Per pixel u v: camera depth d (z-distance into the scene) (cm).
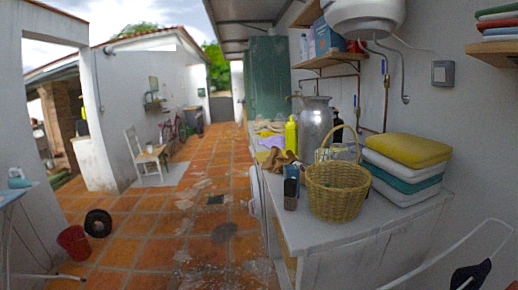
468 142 41.3
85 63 165.8
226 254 135.3
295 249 38.4
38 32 83.7
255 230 163.1
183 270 117.3
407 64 63.4
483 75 32.7
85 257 107.6
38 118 222.6
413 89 63.0
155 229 160.8
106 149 203.1
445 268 45.2
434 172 43.5
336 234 41.3
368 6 47.1
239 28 288.1
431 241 52.2
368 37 65.0
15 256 53.5
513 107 25.0
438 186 46.8
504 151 28.8
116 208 189.9
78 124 198.8
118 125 235.4
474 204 38.3
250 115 334.8
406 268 54.2
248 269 120.7
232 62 666.1
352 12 51.5
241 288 104.9
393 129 78.3
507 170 27.7
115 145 224.8
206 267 121.8
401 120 72.5
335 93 130.4
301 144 82.6
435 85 49.5
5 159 63.2
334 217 44.7
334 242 39.7
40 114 222.0
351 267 44.8
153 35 491.0
